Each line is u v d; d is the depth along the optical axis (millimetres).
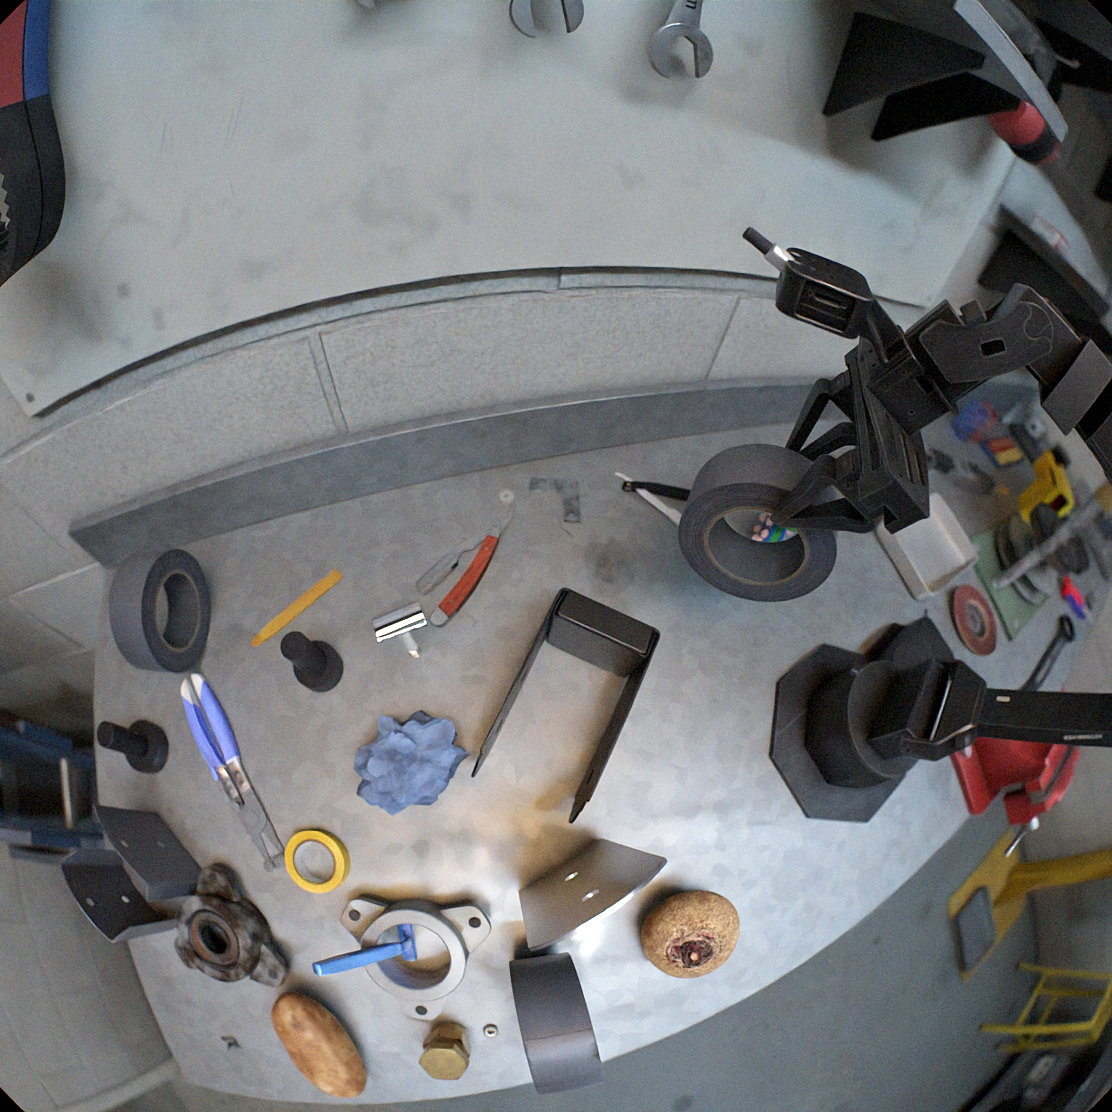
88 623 521
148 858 240
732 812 398
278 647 429
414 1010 254
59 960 353
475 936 299
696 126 262
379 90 186
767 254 185
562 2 145
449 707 425
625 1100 690
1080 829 784
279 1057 208
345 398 423
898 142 267
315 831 332
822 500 292
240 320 294
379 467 502
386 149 228
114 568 437
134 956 218
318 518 510
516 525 534
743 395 597
